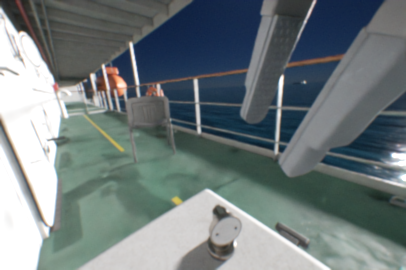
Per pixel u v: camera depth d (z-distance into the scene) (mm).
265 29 91
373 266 765
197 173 1644
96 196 1366
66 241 974
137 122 2020
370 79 51
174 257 250
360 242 872
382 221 994
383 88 53
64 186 1551
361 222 989
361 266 766
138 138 2987
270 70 104
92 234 1004
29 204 935
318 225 975
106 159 2118
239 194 1288
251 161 1836
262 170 1629
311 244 866
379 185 1257
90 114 7021
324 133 66
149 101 1796
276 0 81
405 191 1170
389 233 920
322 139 67
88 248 918
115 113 6868
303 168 87
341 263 778
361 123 66
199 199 377
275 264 234
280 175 1521
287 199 1201
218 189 1367
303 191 1280
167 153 2205
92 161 2081
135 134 3280
